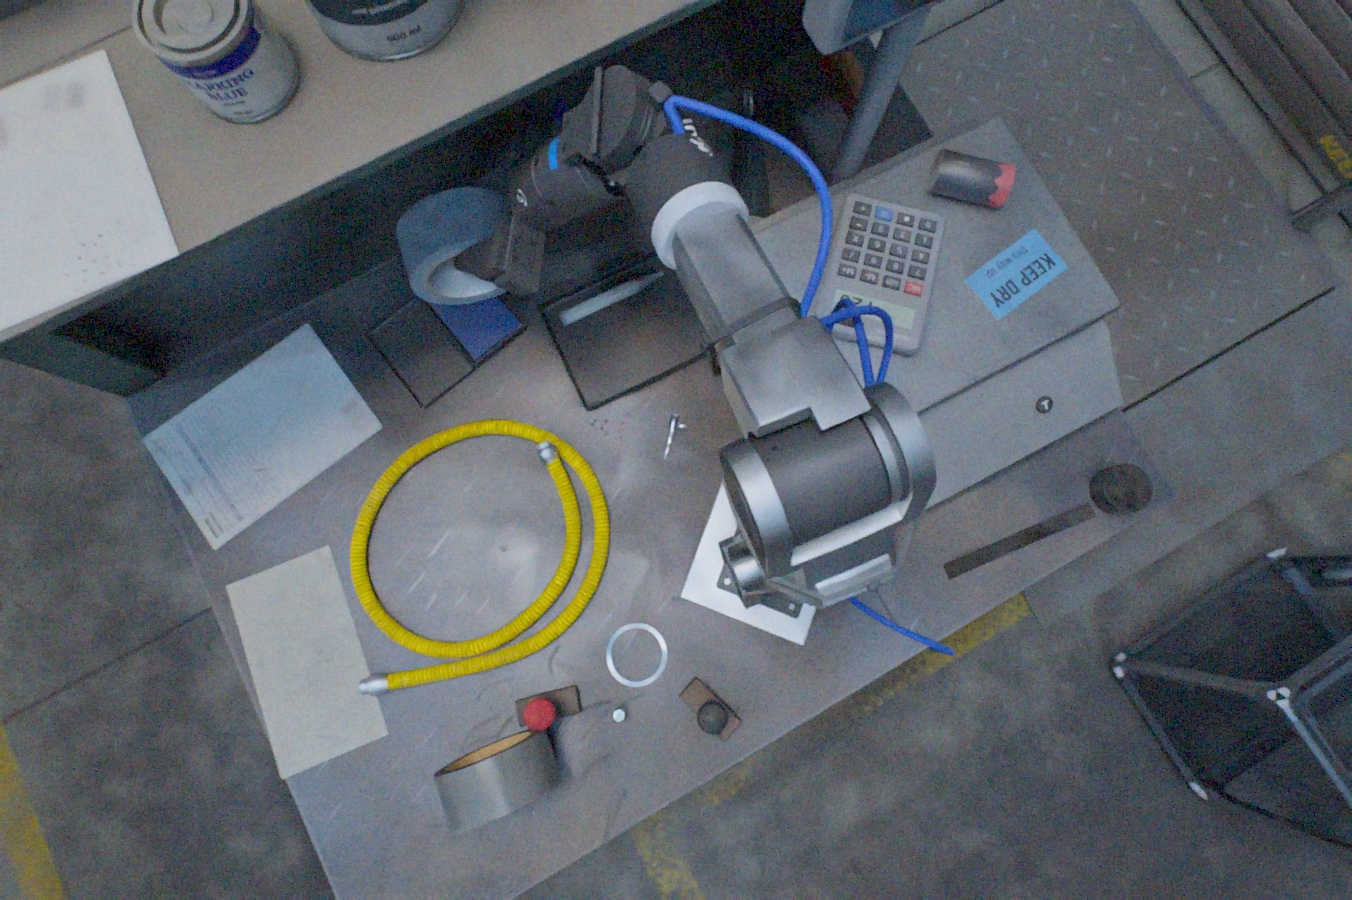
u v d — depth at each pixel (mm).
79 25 466
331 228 807
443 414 809
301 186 447
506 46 464
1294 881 1534
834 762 1573
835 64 851
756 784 1565
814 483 351
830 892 1527
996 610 1632
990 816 1555
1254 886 1532
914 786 1565
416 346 820
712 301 395
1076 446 805
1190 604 1635
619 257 843
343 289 835
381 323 823
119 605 1628
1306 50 1728
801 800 1559
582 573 778
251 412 808
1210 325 1706
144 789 1559
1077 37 1842
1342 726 1590
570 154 481
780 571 390
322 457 799
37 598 1630
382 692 740
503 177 616
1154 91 1815
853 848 1543
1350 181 1608
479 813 639
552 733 750
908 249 718
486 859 728
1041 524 788
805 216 740
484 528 787
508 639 754
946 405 726
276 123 454
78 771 1565
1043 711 1593
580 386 811
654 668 761
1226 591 1593
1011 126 1797
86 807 1553
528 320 829
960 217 740
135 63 461
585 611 772
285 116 455
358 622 769
